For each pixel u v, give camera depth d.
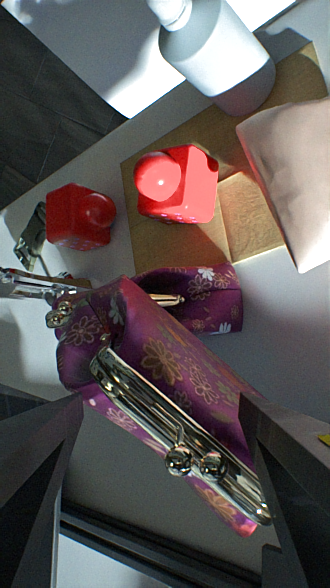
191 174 0.281
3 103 2.067
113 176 0.388
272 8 0.476
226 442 0.137
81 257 0.404
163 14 0.229
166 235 0.336
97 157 0.404
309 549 0.098
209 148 0.319
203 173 0.290
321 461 0.084
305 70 0.277
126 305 0.152
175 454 0.113
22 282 0.330
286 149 0.232
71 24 0.527
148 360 0.137
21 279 0.323
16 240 0.477
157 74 0.585
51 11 0.515
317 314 0.260
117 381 0.127
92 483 0.366
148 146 0.358
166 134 0.347
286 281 0.275
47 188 0.450
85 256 0.401
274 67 0.286
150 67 0.574
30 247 0.440
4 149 2.018
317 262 0.235
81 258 0.404
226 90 0.271
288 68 0.284
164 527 0.315
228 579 0.259
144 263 0.348
